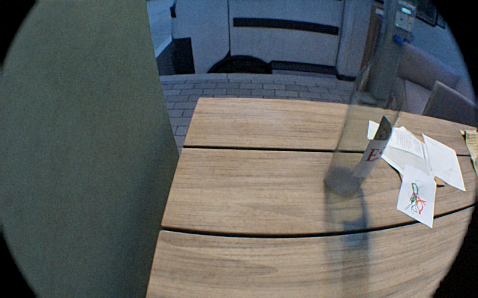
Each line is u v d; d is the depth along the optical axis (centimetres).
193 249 24.0
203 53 225.8
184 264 22.6
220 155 34.0
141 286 26.2
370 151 21.0
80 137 16.5
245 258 23.1
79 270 14.3
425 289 15.6
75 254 14.3
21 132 9.4
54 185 13.0
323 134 36.6
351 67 204.1
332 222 25.5
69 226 14.3
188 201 28.6
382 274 19.3
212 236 25.2
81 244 15.5
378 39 145.2
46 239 11.1
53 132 12.9
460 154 31.4
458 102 63.8
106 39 18.3
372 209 26.0
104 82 19.5
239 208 27.7
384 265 20.1
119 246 22.3
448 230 20.5
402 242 21.7
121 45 21.5
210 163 33.0
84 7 13.3
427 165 29.3
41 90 11.0
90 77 17.0
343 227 24.8
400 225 24.2
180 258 23.1
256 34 206.6
